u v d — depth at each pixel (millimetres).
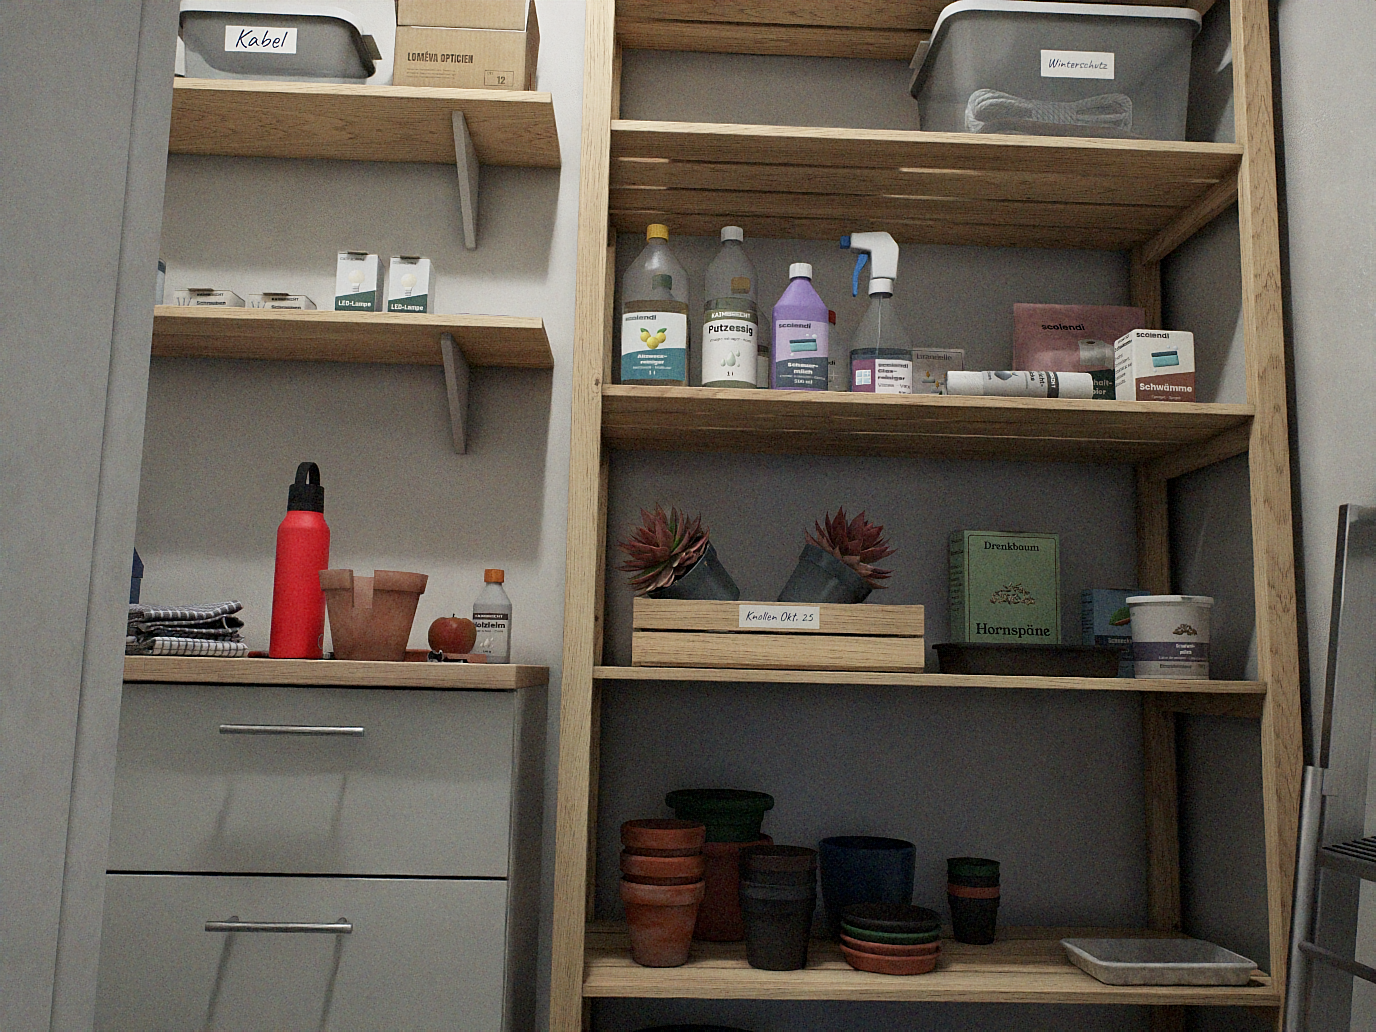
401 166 2020
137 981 1374
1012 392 1636
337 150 1977
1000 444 1841
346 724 1421
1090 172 1723
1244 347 1751
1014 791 1917
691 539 1671
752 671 1531
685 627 1581
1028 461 1991
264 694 1422
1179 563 1945
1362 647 1379
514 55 1838
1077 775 1924
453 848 1406
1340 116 1522
